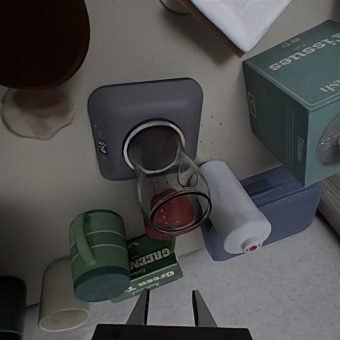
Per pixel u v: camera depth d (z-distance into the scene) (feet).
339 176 1.987
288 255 1.856
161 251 1.511
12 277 1.534
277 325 1.564
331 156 0.929
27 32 0.613
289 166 1.058
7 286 1.475
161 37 0.908
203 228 1.456
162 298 1.766
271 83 0.896
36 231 1.358
